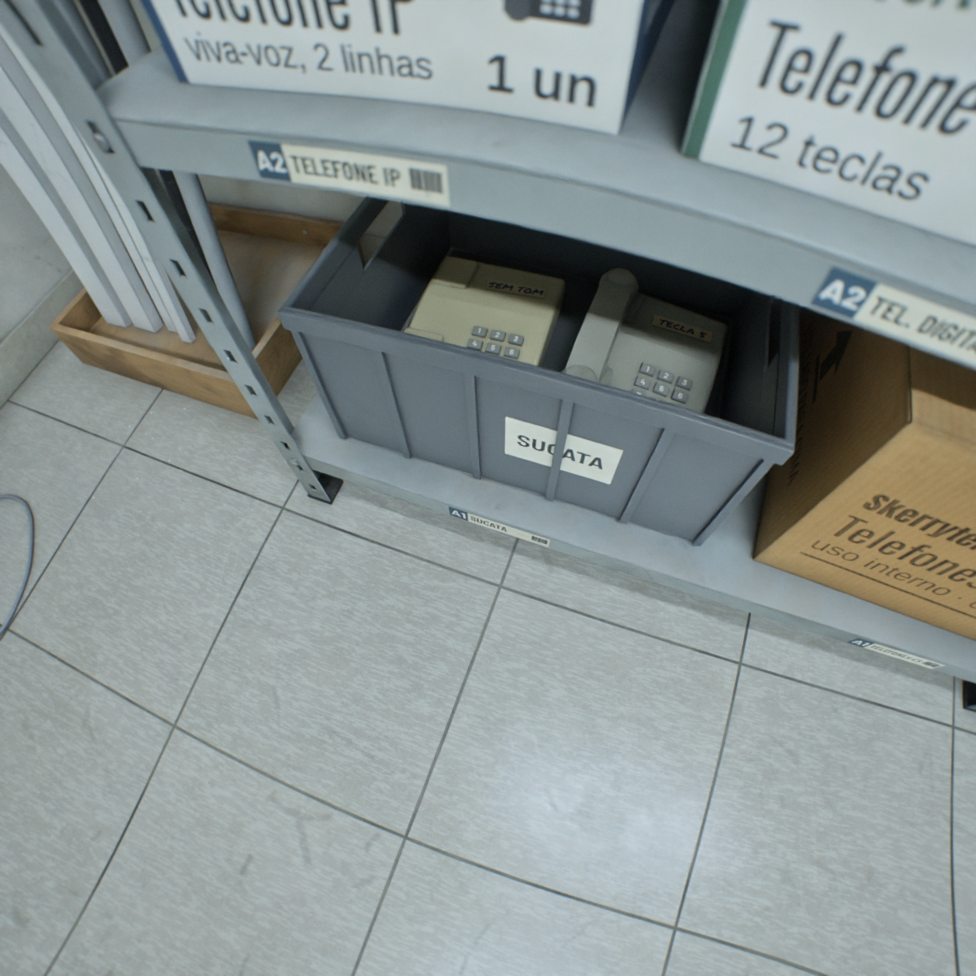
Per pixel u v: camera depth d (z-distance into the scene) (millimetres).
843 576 491
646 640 620
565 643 618
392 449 578
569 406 406
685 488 458
